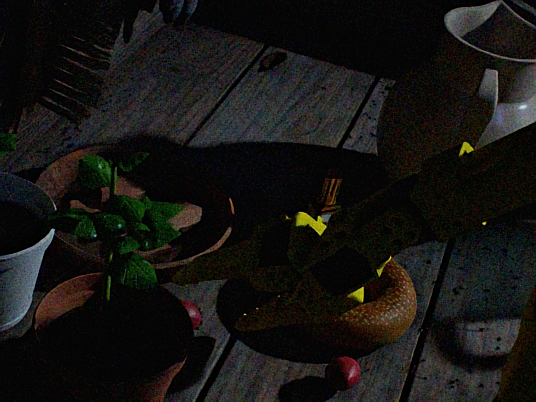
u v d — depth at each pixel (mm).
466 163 566
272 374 663
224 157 865
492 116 726
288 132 920
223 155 867
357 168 891
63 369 527
